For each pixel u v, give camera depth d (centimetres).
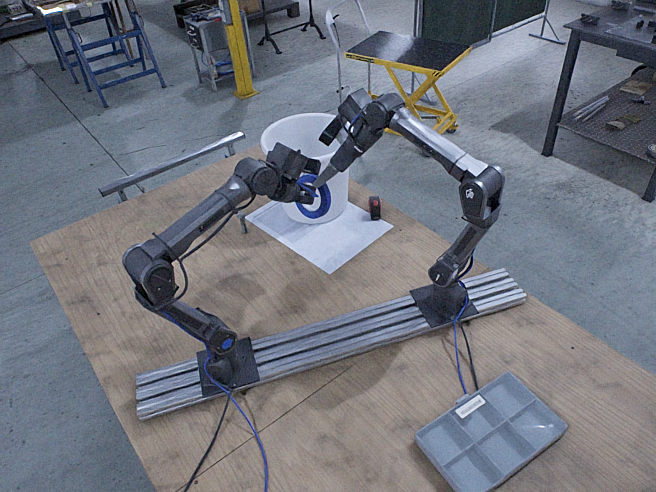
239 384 120.7
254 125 404.2
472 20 421.9
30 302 271.3
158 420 118.9
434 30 399.6
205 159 370.0
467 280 142.4
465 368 124.6
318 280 150.2
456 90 429.4
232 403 121.1
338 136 123.0
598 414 113.6
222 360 117.2
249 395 122.5
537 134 368.7
